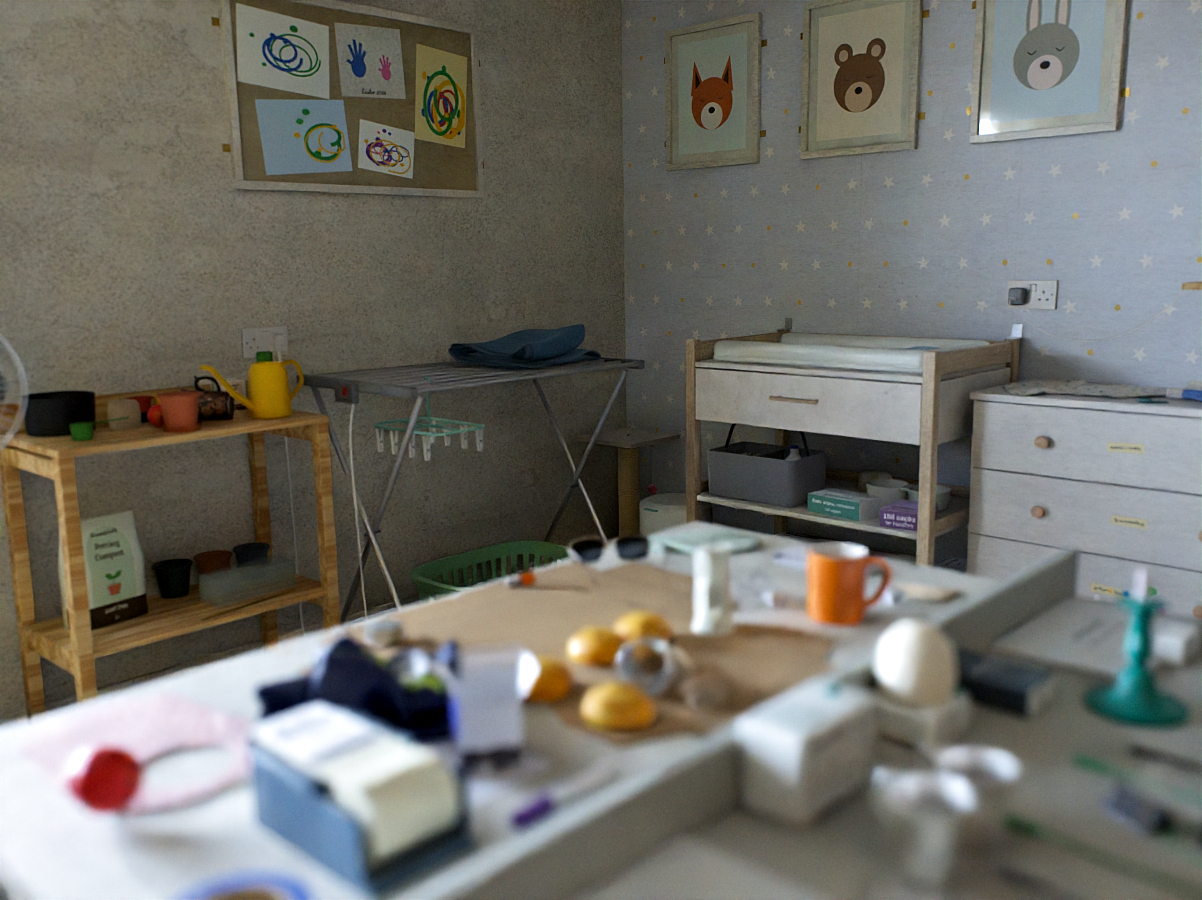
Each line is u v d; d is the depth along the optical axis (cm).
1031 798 100.5
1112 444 276.8
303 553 342.4
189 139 302.0
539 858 80.9
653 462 439.6
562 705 121.6
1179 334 300.8
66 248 281.9
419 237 361.6
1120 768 106.1
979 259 335.8
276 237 324.0
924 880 85.8
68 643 265.6
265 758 94.5
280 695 112.2
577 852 83.9
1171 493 269.1
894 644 111.6
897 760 108.1
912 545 365.1
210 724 118.3
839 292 370.6
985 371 319.2
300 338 333.4
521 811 95.8
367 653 120.4
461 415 382.9
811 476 341.4
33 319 278.0
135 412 277.0
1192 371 299.9
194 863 92.0
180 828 97.7
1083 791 101.7
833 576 145.0
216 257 311.2
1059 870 89.0
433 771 91.5
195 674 133.6
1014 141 323.8
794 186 377.0
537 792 102.7
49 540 286.6
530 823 95.9
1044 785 102.9
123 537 280.1
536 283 402.3
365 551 322.8
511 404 399.7
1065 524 287.8
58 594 289.8
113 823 98.9
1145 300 305.4
